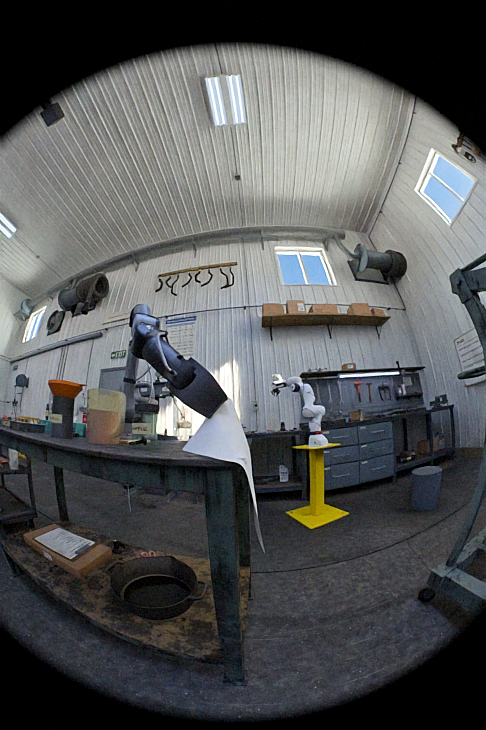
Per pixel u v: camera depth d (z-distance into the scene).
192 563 0.690
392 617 0.226
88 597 0.297
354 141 1.376
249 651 0.268
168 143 1.749
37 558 0.350
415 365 2.859
